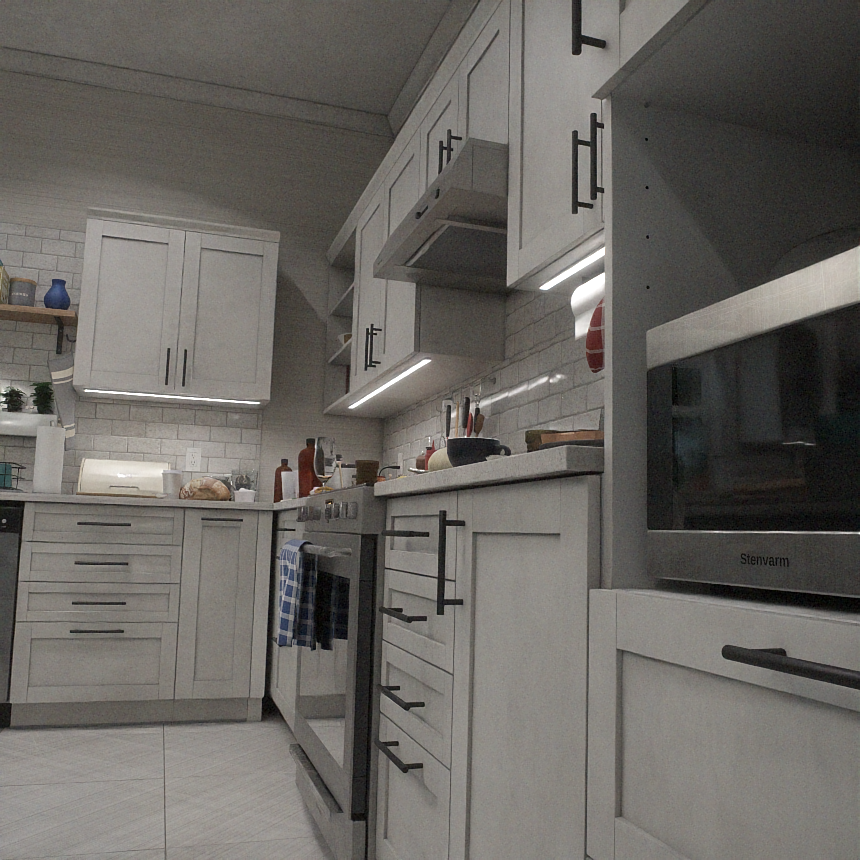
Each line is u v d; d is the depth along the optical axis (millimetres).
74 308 3844
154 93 4066
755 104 1009
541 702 1053
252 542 3409
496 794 1168
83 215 3907
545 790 1026
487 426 2891
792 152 1087
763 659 601
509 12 2054
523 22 1975
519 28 1984
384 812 1682
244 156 4189
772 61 915
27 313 3611
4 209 3795
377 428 4266
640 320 981
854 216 1111
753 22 846
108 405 3848
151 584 3266
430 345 2703
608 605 897
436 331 2715
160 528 3306
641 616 835
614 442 952
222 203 4128
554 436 1357
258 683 3357
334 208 4315
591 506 958
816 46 883
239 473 4012
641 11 907
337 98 4229
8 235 3782
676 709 781
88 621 3177
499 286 2718
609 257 983
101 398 3842
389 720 1687
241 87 4140
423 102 2695
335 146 4353
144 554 3269
